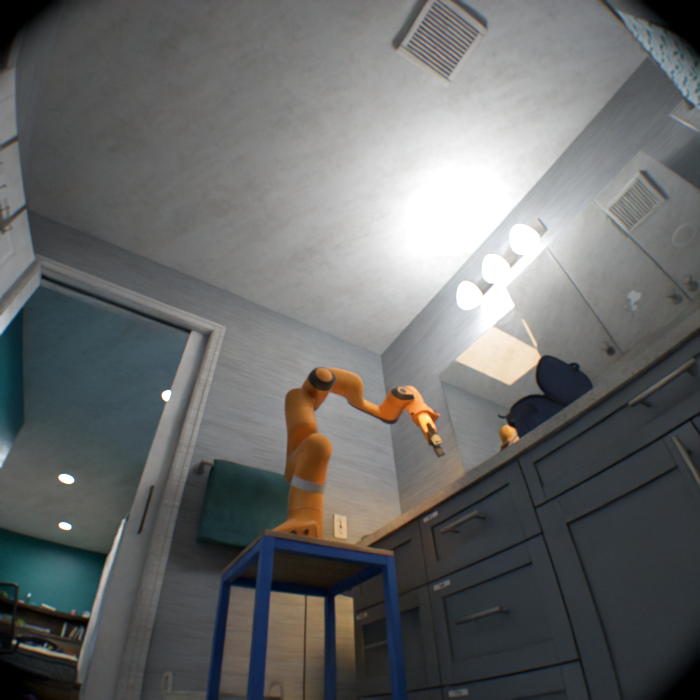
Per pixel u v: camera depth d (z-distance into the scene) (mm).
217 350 2154
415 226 2249
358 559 1033
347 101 1785
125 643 1206
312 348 2607
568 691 641
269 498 1686
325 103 1789
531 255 1935
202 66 1648
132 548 1409
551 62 1658
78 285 1975
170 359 2934
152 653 1198
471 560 961
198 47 1592
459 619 872
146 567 1352
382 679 1057
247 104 1776
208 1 1467
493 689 770
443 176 2050
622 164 1596
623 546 676
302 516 1185
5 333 2383
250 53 1624
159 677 1162
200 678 1221
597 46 1593
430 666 937
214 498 1562
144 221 2164
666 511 634
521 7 1502
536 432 914
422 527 1157
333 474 2061
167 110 1769
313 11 1520
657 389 679
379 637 1147
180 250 2305
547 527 819
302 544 985
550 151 1955
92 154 1883
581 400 840
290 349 2490
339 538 1843
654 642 562
